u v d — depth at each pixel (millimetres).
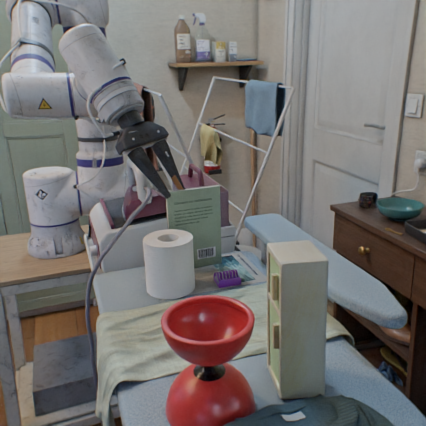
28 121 2383
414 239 1531
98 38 1040
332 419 611
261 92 1935
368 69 2218
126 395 722
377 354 2020
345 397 652
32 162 2446
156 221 1168
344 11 2344
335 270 878
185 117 3087
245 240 3483
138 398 715
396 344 1696
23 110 1114
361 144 2319
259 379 746
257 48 3103
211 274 1090
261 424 604
